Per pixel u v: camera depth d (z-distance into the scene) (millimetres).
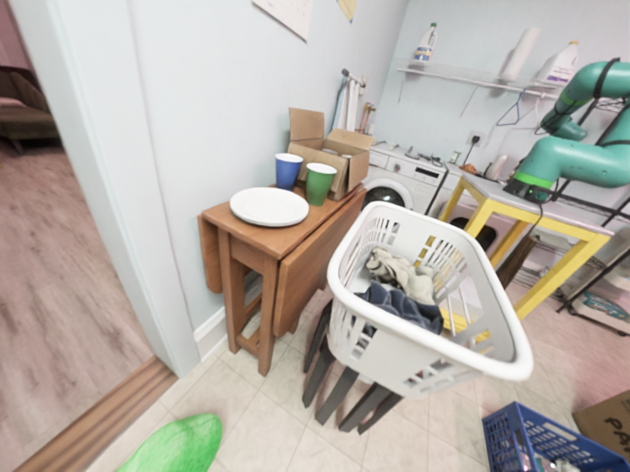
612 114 1267
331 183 700
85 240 1276
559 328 1399
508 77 1297
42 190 1647
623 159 619
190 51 400
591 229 644
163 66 371
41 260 1080
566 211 780
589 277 1492
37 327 806
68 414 618
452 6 1426
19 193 1549
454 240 639
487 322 381
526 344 293
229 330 808
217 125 528
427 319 480
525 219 712
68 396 654
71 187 1774
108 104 312
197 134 489
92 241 1282
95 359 762
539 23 1267
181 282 619
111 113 320
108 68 295
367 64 1275
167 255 520
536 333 1321
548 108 1403
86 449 563
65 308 897
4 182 1635
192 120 464
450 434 773
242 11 458
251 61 538
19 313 833
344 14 831
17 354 715
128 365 772
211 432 526
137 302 598
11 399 614
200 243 586
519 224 1043
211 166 563
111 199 380
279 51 609
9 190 1555
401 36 1634
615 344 1354
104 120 316
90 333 835
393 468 665
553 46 1278
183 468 426
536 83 1196
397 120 1899
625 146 627
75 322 857
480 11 1371
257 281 1055
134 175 386
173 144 447
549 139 729
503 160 1227
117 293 1020
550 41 1275
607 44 1169
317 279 778
